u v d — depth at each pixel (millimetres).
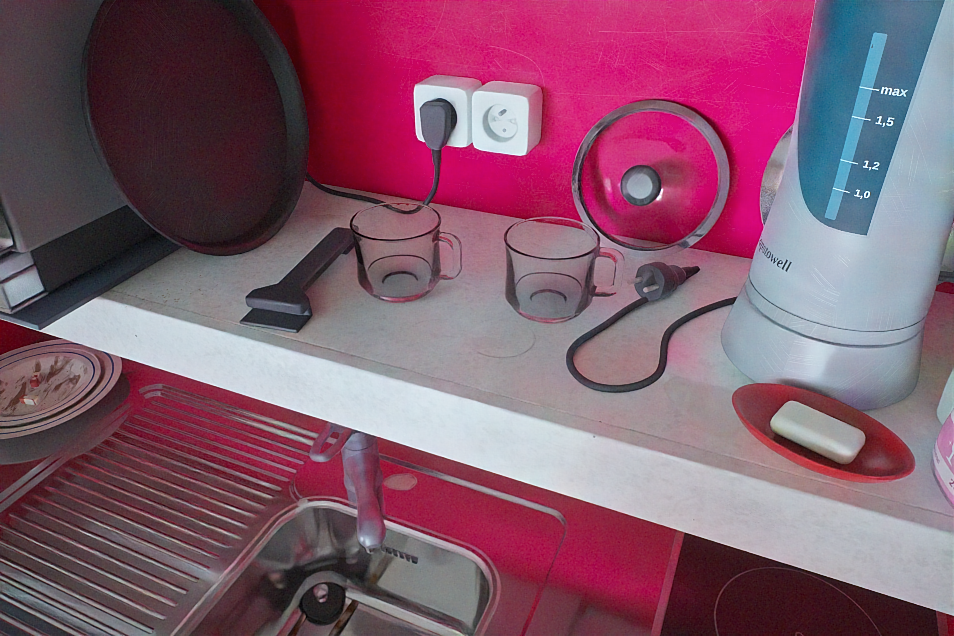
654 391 570
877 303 504
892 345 525
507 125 766
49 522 943
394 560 959
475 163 837
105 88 645
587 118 754
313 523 978
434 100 771
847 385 533
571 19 710
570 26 714
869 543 475
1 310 645
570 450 544
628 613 810
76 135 650
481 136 769
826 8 453
